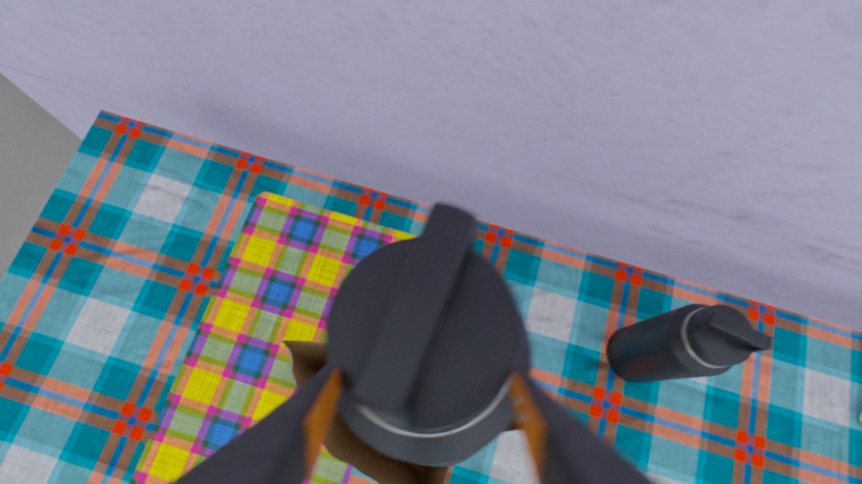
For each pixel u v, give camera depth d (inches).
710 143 27.13
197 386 29.48
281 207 33.10
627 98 25.86
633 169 31.62
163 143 34.20
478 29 24.57
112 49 37.91
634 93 25.37
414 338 5.60
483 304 6.93
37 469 27.85
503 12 23.11
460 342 6.73
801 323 32.29
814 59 20.44
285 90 35.71
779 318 32.33
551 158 33.34
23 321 30.23
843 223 30.16
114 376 29.51
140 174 33.44
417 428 6.30
